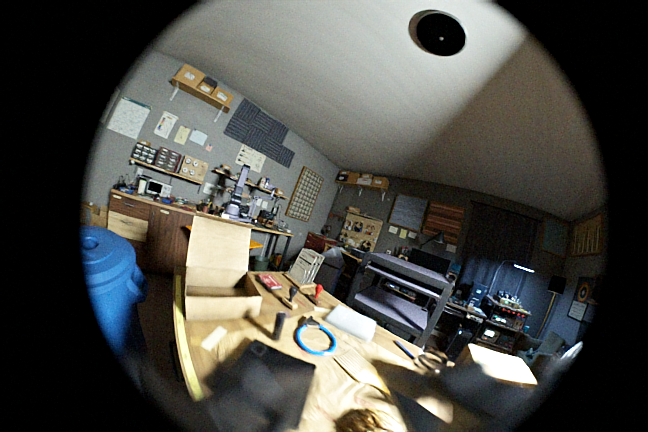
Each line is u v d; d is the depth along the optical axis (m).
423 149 1.714
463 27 0.272
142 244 0.718
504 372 0.159
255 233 2.340
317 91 1.307
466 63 0.509
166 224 0.922
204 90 0.983
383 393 0.221
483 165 1.395
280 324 0.296
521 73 0.292
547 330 0.741
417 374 0.054
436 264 1.964
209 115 1.283
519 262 1.401
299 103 1.571
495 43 0.246
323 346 0.340
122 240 0.275
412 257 2.179
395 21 0.430
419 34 0.443
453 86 0.742
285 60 0.919
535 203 1.289
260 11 0.366
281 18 0.471
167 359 0.350
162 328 0.510
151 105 0.603
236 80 1.187
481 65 0.455
